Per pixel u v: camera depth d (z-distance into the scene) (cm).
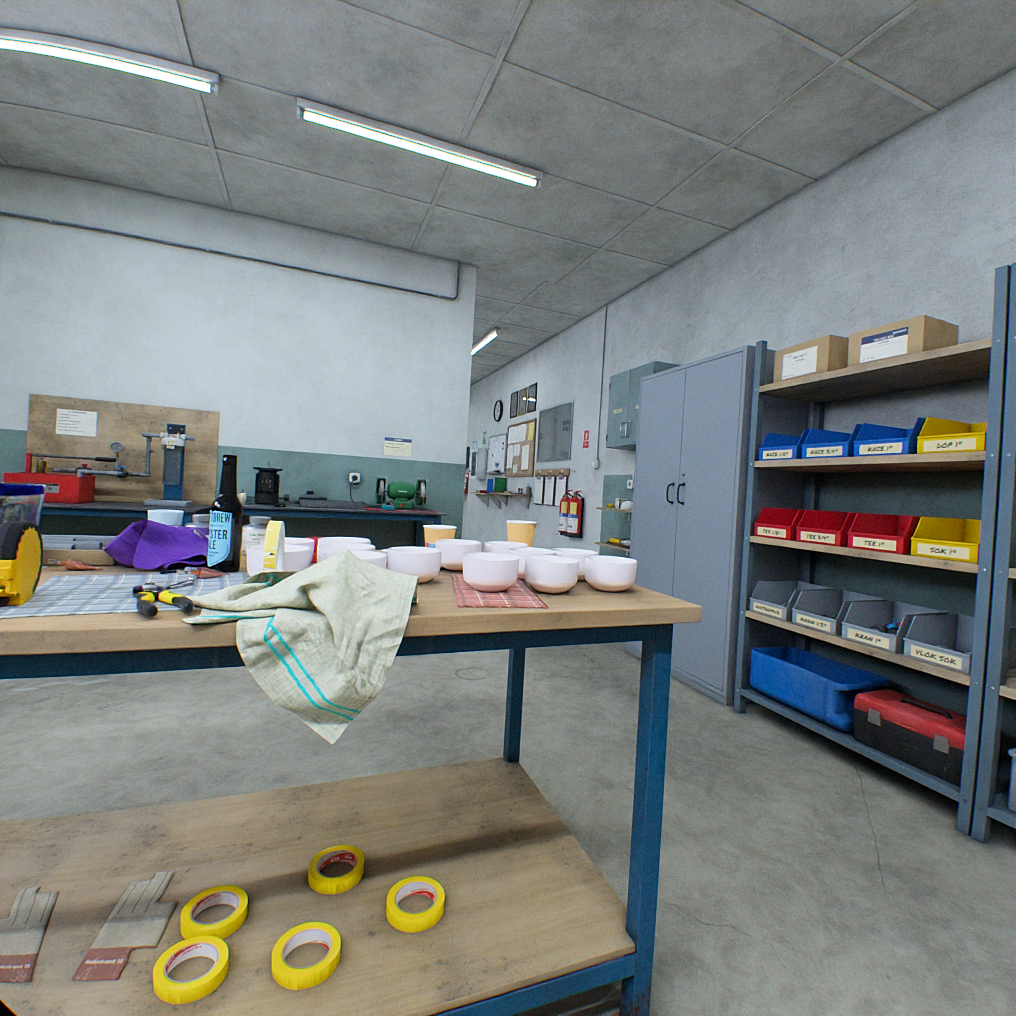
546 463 577.5
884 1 174.1
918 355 185.0
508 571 92.7
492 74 218.8
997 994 101.8
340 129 259.1
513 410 680.1
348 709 71.2
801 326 282.4
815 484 265.8
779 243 298.9
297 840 119.2
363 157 280.4
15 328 304.7
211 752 188.4
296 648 69.3
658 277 403.8
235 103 244.4
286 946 89.3
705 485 280.1
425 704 240.3
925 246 226.0
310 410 365.6
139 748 187.8
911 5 173.7
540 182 283.5
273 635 66.9
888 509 235.0
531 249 374.5
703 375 286.2
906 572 226.6
